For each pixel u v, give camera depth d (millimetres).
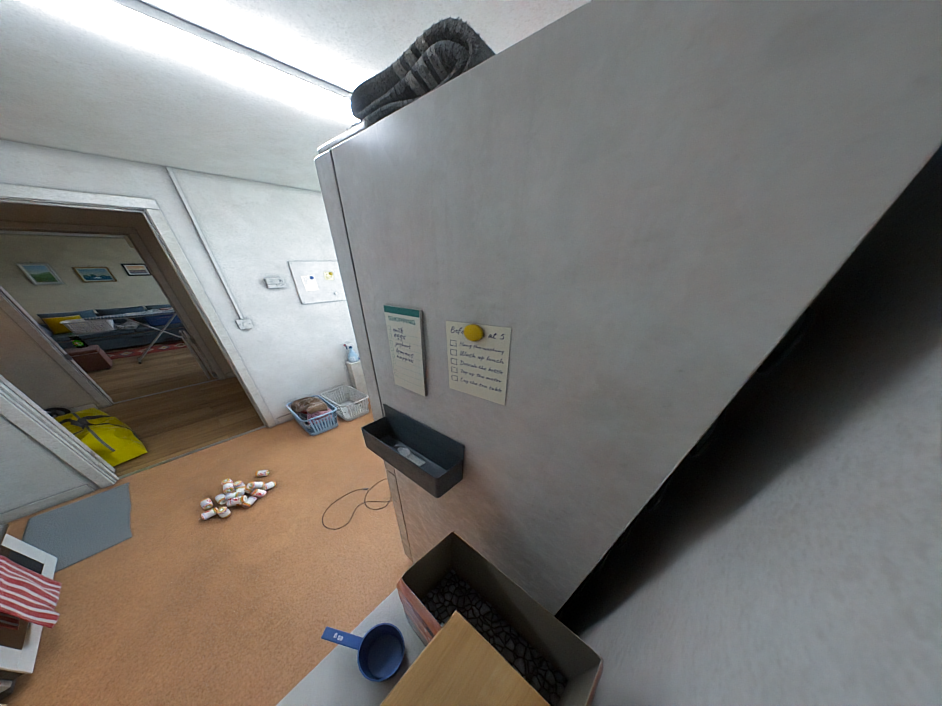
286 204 1823
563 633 272
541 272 265
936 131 122
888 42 120
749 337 190
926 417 138
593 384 282
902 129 126
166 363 4008
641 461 285
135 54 662
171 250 1531
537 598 585
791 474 215
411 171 310
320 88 769
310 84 751
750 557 206
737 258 177
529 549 515
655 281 210
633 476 300
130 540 1418
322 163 407
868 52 123
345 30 601
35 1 482
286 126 1014
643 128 179
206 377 3484
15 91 794
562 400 316
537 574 538
